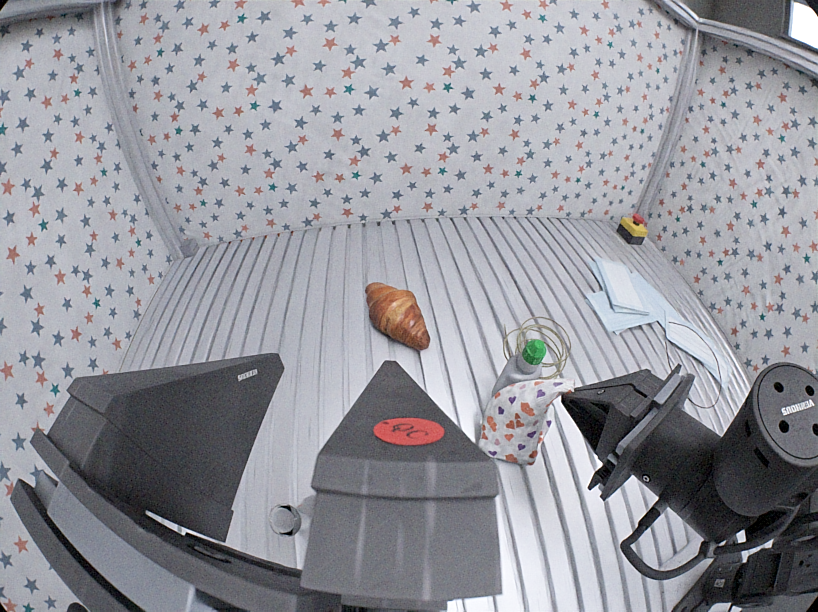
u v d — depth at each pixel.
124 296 0.401
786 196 0.177
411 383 0.081
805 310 0.165
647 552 0.184
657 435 0.125
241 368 0.093
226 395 0.083
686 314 0.470
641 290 0.514
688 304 0.490
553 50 0.368
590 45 0.344
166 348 0.409
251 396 0.099
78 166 0.229
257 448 0.313
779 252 0.230
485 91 0.449
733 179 0.321
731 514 0.053
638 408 0.141
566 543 0.233
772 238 0.244
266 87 0.387
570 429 0.330
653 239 0.664
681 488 0.093
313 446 0.322
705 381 0.346
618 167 0.584
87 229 0.284
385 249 0.589
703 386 0.340
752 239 0.306
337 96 0.432
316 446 0.323
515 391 0.289
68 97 0.142
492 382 0.386
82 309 0.280
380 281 0.524
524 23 0.329
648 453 0.125
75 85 0.145
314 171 0.545
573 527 0.238
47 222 0.183
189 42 0.261
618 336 0.434
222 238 0.619
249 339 0.432
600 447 0.175
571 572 0.204
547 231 0.670
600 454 0.176
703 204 0.443
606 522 0.232
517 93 0.451
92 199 0.285
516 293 0.505
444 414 0.055
